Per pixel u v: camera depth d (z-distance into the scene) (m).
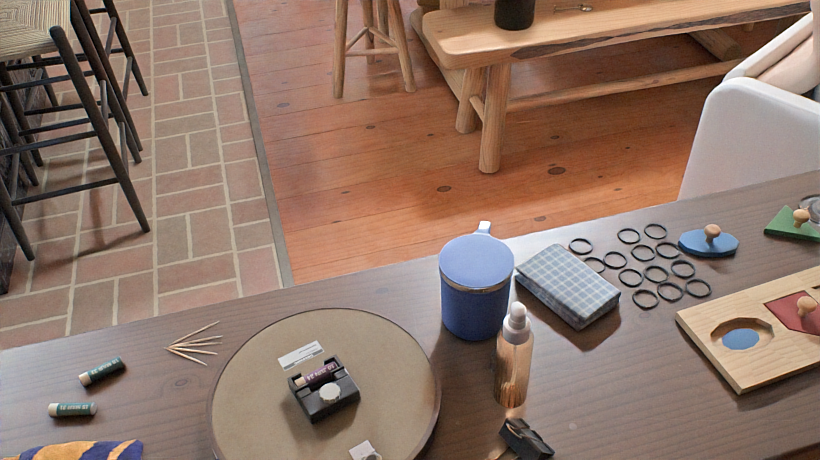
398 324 0.837
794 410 0.766
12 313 1.929
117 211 2.236
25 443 0.765
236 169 2.380
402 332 0.829
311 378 0.765
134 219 2.205
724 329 0.844
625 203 2.190
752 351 0.819
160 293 1.968
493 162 2.284
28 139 2.348
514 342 0.707
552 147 2.417
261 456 0.716
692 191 1.973
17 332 1.879
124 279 2.012
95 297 1.964
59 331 1.877
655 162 2.338
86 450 0.710
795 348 0.811
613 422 0.762
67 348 0.860
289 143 2.482
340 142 2.477
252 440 0.730
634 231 0.983
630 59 2.841
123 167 2.001
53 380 0.825
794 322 0.838
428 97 2.677
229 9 3.289
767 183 1.051
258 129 2.548
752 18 2.174
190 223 2.183
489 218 2.157
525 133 2.483
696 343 0.833
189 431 0.769
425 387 0.771
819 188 1.039
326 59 2.917
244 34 3.105
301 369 0.794
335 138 2.496
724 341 0.831
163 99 2.725
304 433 0.734
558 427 0.759
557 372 0.812
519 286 0.913
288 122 2.581
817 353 0.804
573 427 0.759
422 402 0.757
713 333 0.840
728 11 2.140
